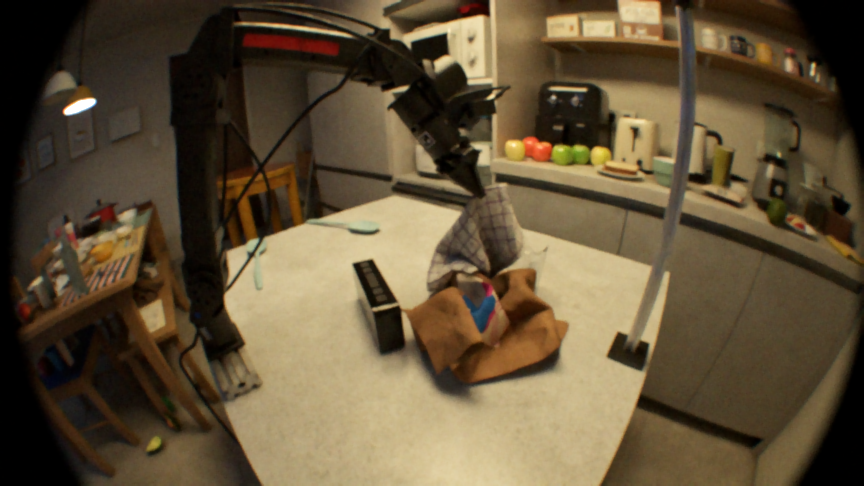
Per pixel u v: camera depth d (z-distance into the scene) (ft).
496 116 3.385
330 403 1.148
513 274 1.577
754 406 1.870
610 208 2.776
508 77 3.351
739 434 2.181
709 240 2.122
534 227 3.490
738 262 1.936
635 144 2.942
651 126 2.759
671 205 0.971
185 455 2.415
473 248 1.622
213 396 3.308
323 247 2.596
